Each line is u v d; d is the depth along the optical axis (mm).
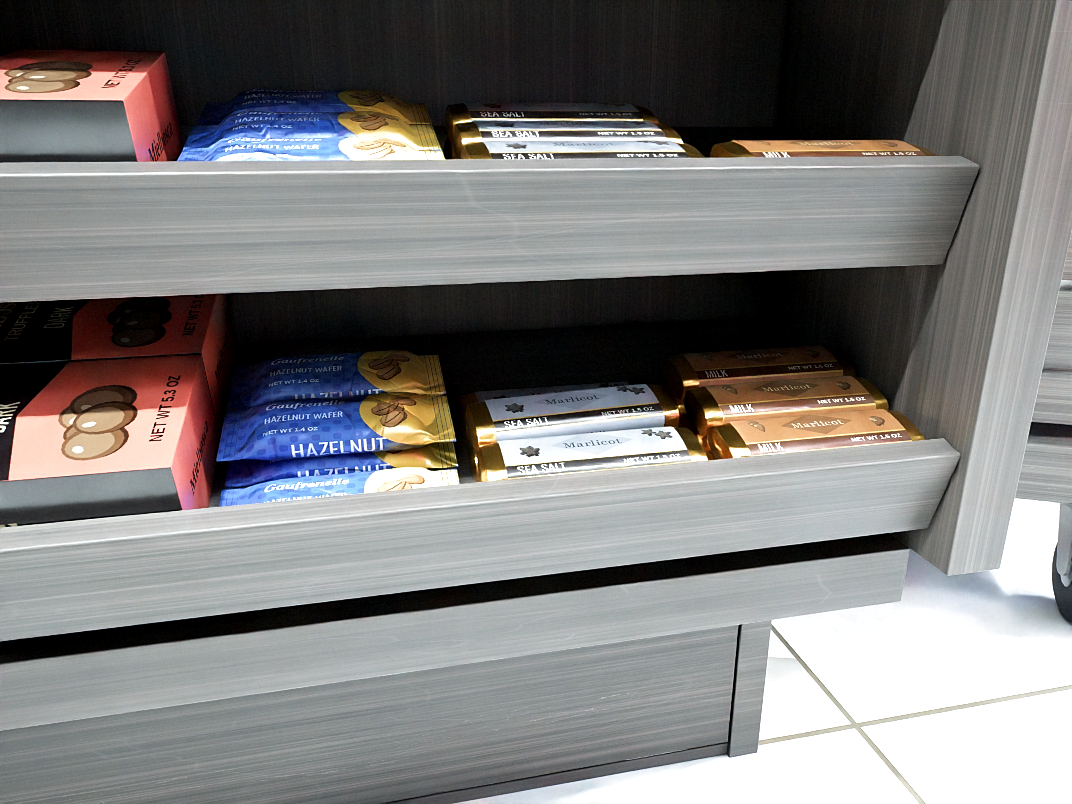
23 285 322
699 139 528
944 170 386
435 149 388
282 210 327
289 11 482
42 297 326
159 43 472
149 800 516
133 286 332
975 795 586
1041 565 900
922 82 426
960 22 397
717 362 481
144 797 514
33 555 324
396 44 501
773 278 597
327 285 351
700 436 450
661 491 383
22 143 307
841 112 499
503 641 419
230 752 518
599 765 599
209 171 314
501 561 386
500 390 475
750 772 607
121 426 354
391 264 351
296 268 343
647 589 430
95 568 335
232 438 405
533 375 523
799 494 406
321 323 546
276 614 399
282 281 345
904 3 436
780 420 434
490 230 352
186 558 343
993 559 439
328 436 402
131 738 499
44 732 484
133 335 420
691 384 467
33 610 341
